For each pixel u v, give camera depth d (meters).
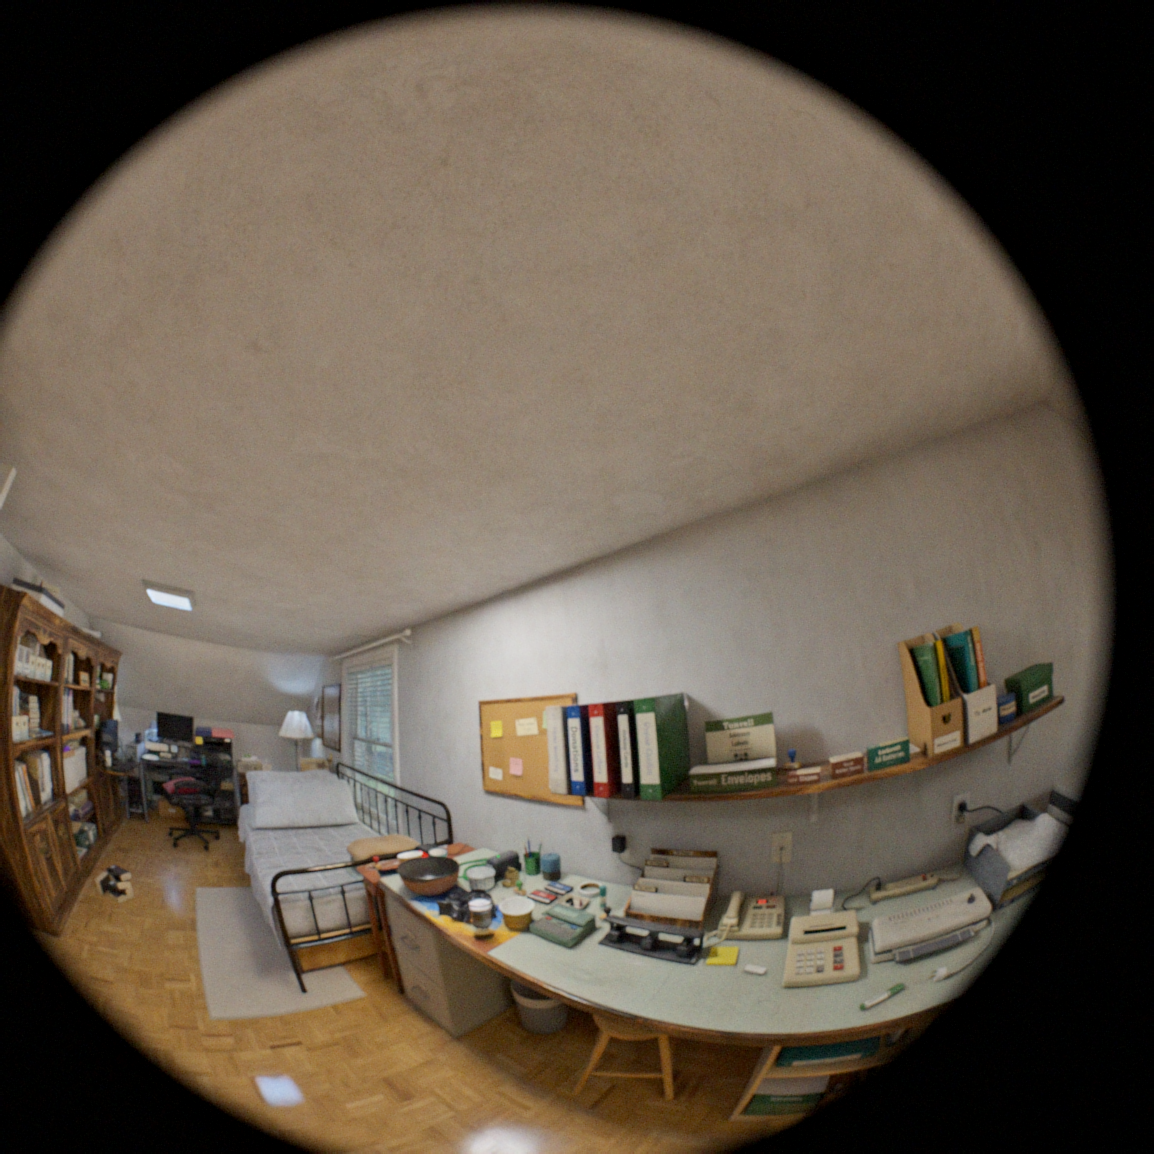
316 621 2.162
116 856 0.870
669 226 0.283
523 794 1.424
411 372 0.553
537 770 1.411
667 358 0.535
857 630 0.721
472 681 1.838
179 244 0.151
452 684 1.954
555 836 1.279
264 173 0.123
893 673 0.610
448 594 1.788
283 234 0.234
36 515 0.424
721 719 0.916
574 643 1.444
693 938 0.523
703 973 0.428
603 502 1.041
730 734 0.883
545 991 0.488
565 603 1.519
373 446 0.733
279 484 0.799
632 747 0.900
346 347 0.470
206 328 0.324
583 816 1.220
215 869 1.505
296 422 0.611
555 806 1.319
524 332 0.493
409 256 0.333
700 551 1.141
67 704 0.887
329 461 0.755
